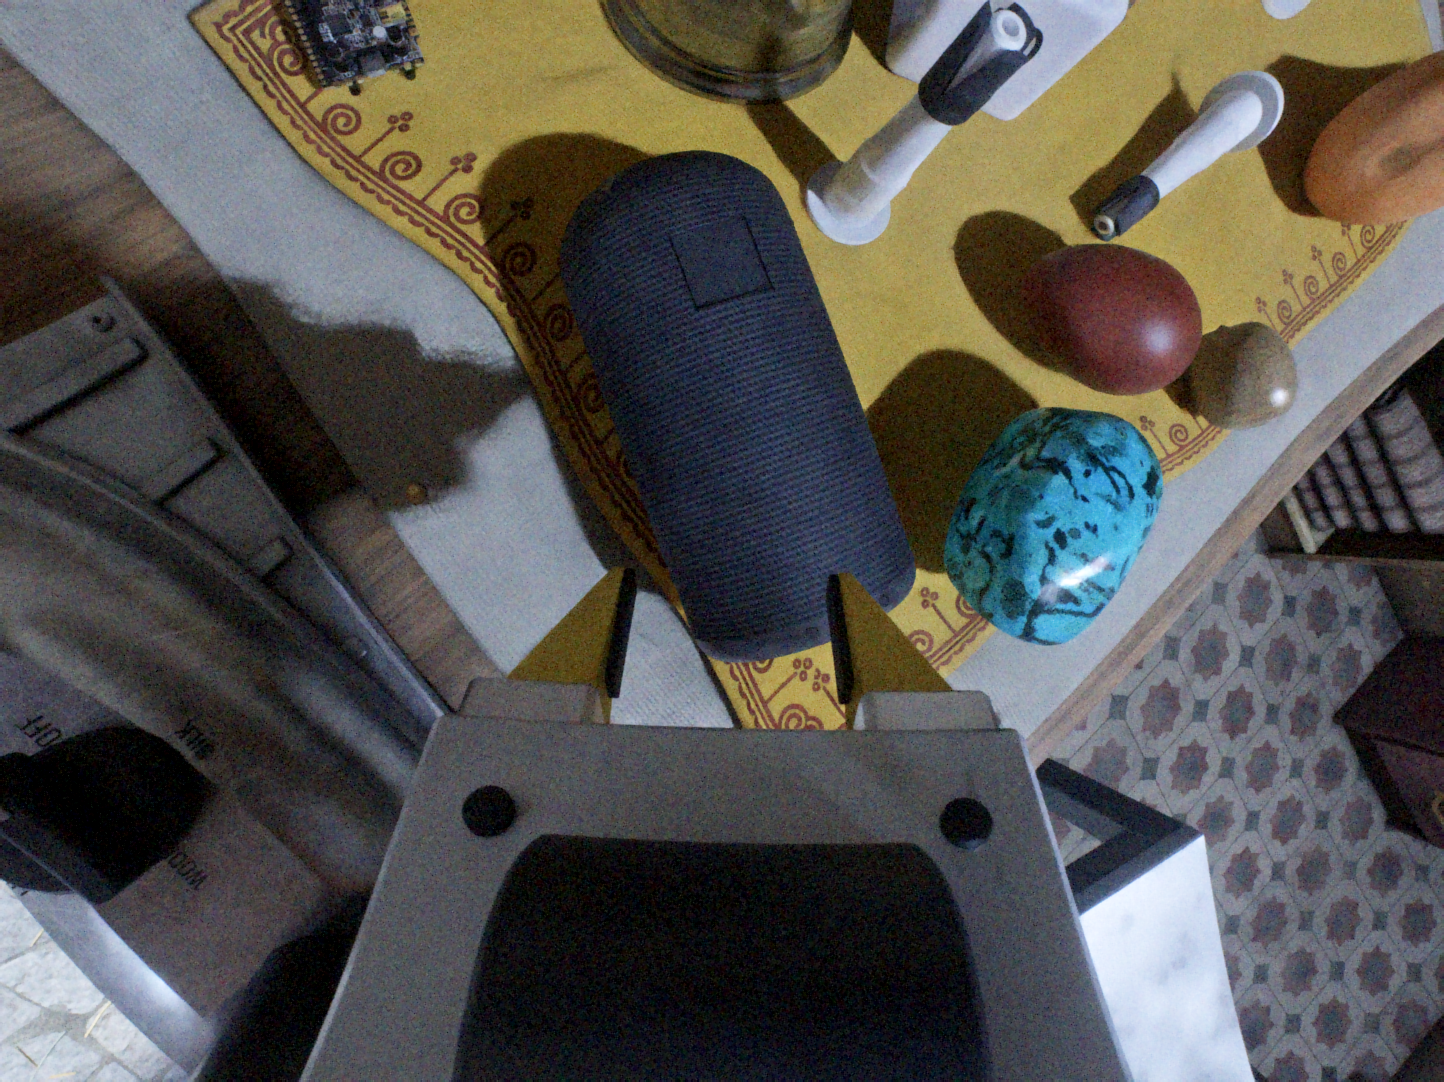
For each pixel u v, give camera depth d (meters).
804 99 0.241
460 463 0.221
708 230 0.163
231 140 0.197
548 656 0.113
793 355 0.170
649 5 0.205
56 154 0.192
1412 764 1.407
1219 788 1.445
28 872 0.131
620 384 0.179
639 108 0.225
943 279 0.259
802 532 0.172
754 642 0.180
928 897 0.052
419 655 0.229
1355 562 1.252
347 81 0.189
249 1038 0.126
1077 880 0.387
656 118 0.227
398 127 0.206
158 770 0.138
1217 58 0.293
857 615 0.126
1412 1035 1.660
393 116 0.205
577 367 0.225
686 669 0.245
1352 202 0.283
